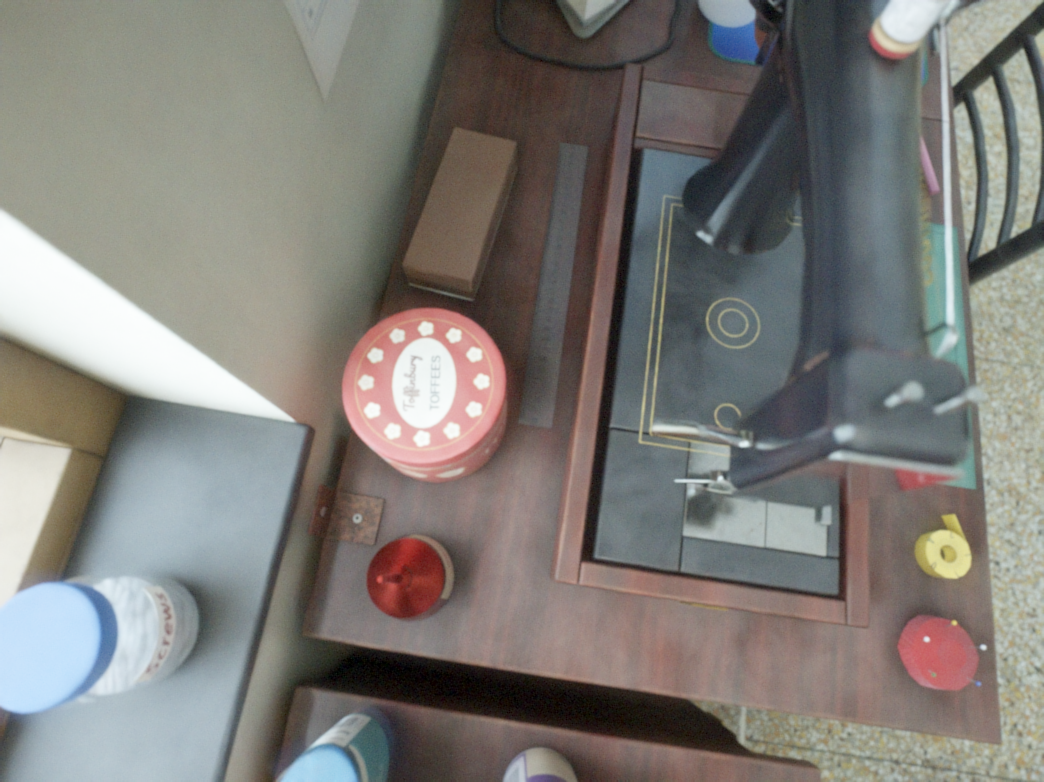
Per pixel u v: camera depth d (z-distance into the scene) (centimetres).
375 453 52.2
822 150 29.8
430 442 42.4
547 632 48.3
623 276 56.7
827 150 29.6
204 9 26.8
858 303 26.1
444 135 62.5
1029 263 149.1
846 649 48.7
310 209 41.5
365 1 45.0
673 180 53.0
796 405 27.4
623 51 66.9
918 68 30.1
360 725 42.0
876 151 28.1
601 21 66.7
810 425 25.7
